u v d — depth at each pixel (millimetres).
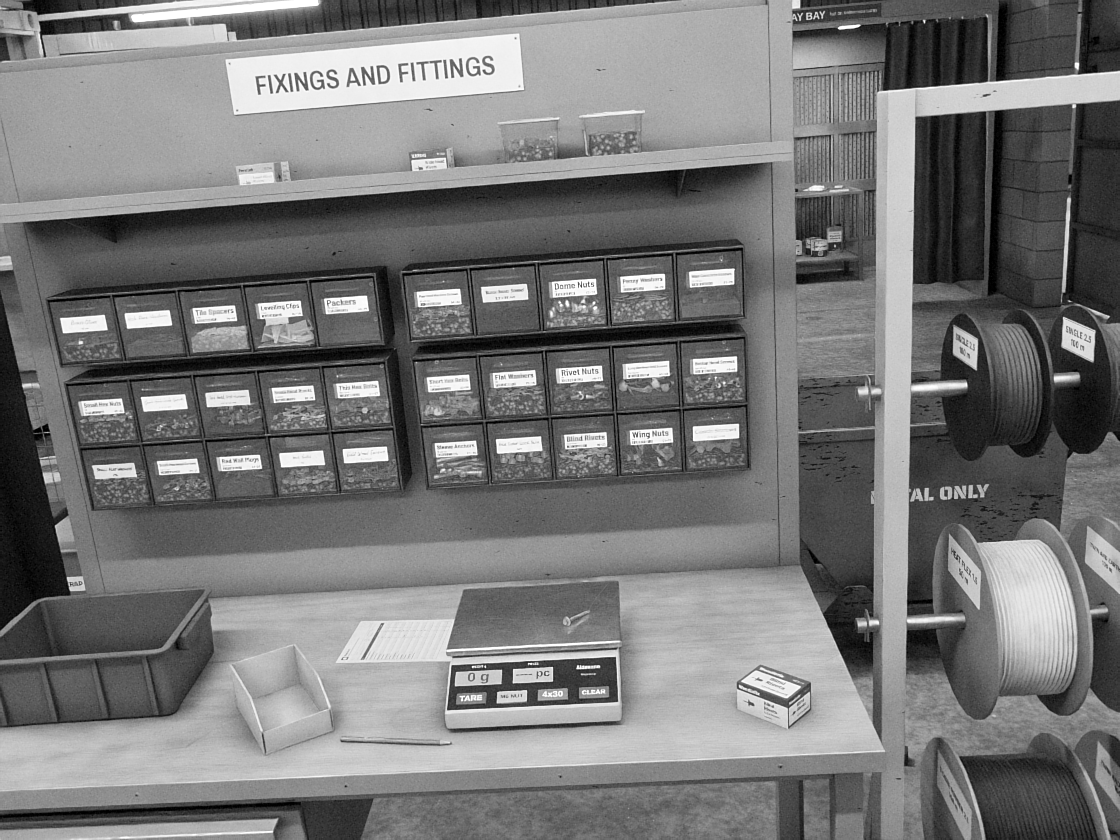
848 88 10367
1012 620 1594
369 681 1682
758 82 1730
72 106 1786
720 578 1943
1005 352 1525
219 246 1845
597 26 1715
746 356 1766
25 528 2088
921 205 8638
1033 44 7891
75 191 1828
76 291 1842
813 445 3086
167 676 1608
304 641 1834
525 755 1451
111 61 1774
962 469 3088
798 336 7930
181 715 1628
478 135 1772
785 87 1730
